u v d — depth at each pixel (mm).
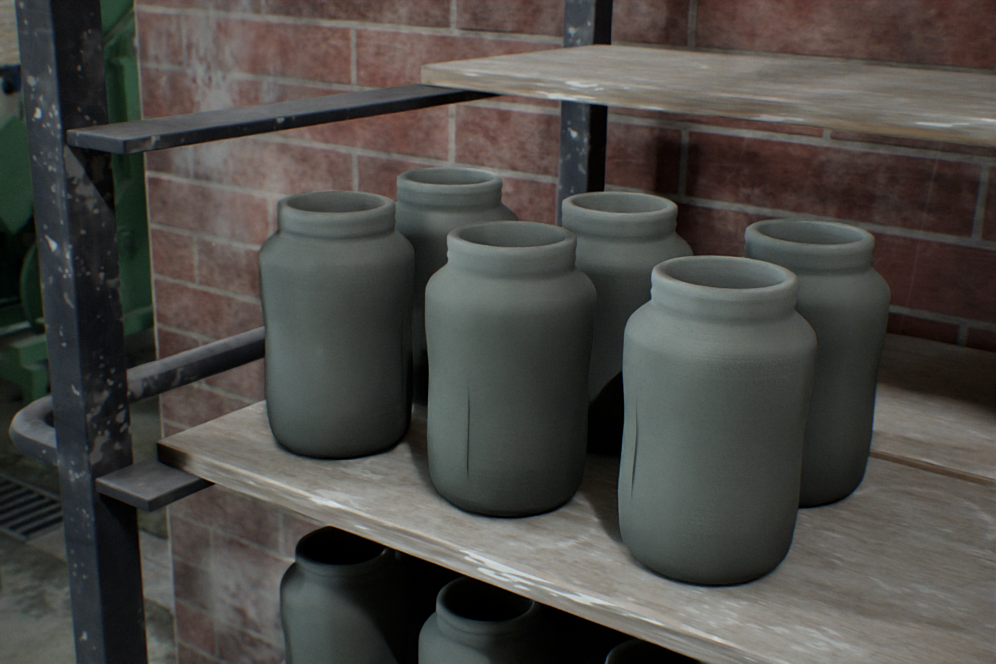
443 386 610
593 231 666
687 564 553
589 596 555
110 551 711
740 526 544
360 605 715
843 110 681
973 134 645
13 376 3366
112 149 616
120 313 684
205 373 868
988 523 630
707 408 527
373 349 665
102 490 690
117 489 681
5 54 5071
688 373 526
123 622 729
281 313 660
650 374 538
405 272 668
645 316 551
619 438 688
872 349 617
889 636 526
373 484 658
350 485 657
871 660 508
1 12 5019
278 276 654
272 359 677
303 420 672
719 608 545
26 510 2914
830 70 857
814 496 632
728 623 533
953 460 705
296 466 678
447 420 612
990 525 628
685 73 819
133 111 3512
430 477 668
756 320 527
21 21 630
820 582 568
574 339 597
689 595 555
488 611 720
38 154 647
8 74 9616
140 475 696
